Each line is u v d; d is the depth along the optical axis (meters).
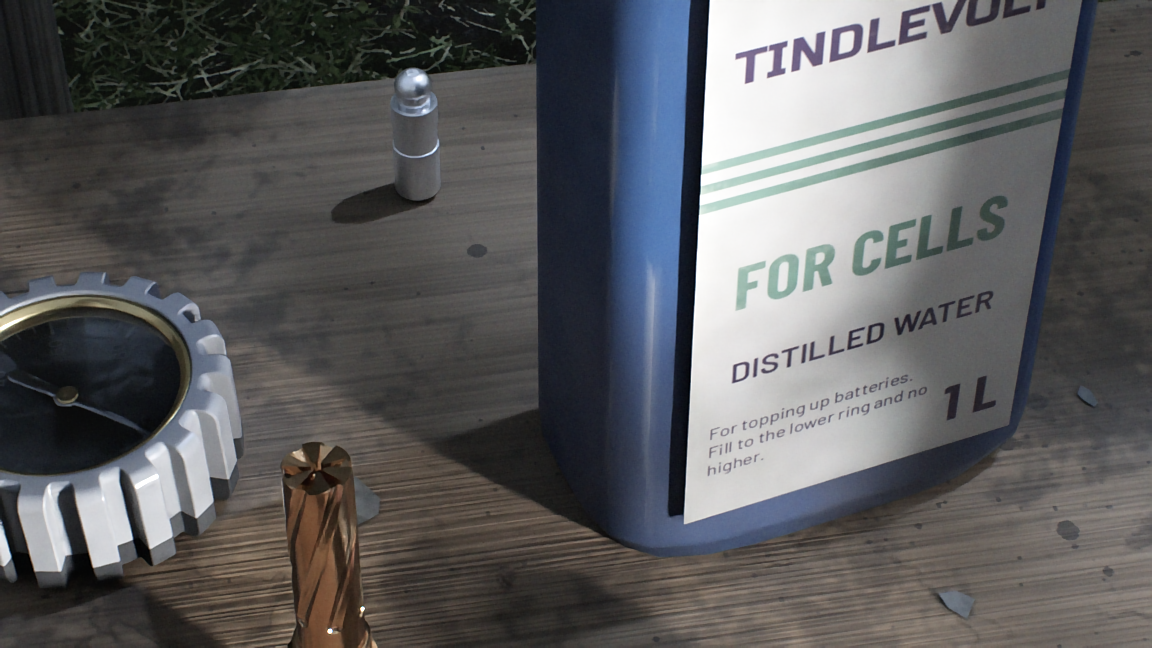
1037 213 0.516
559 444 0.557
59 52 0.856
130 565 0.552
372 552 0.555
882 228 0.501
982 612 0.543
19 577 0.549
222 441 0.549
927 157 0.493
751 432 0.526
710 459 0.526
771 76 0.463
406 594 0.546
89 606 0.543
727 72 0.458
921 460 0.556
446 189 0.645
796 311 0.507
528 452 0.577
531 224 0.635
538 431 0.582
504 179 0.648
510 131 0.662
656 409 0.517
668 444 0.525
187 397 0.546
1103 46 0.690
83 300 0.570
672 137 0.469
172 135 0.660
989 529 0.560
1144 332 0.607
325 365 0.598
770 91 0.465
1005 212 0.512
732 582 0.549
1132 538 0.559
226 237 0.631
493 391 0.592
